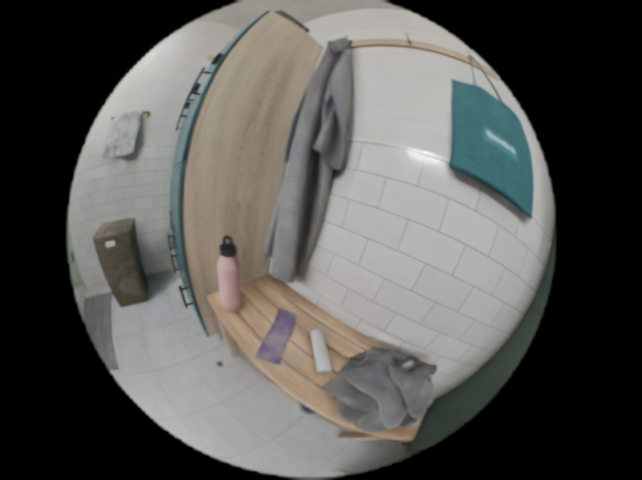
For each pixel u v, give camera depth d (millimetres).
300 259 592
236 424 207
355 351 413
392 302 436
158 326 499
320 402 226
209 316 562
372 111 385
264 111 436
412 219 378
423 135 311
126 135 271
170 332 523
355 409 182
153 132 505
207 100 264
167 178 783
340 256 537
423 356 352
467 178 251
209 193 425
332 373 325
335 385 273
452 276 311
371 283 477
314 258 607
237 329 404
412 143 340
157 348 365
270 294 615
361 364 325
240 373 514
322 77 327
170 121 579
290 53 326
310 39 308
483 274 238
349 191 484
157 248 865
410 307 397
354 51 318
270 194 638
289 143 478
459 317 284
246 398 381
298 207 441
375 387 214
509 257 166
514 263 147
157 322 518
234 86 296
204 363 474
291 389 257
